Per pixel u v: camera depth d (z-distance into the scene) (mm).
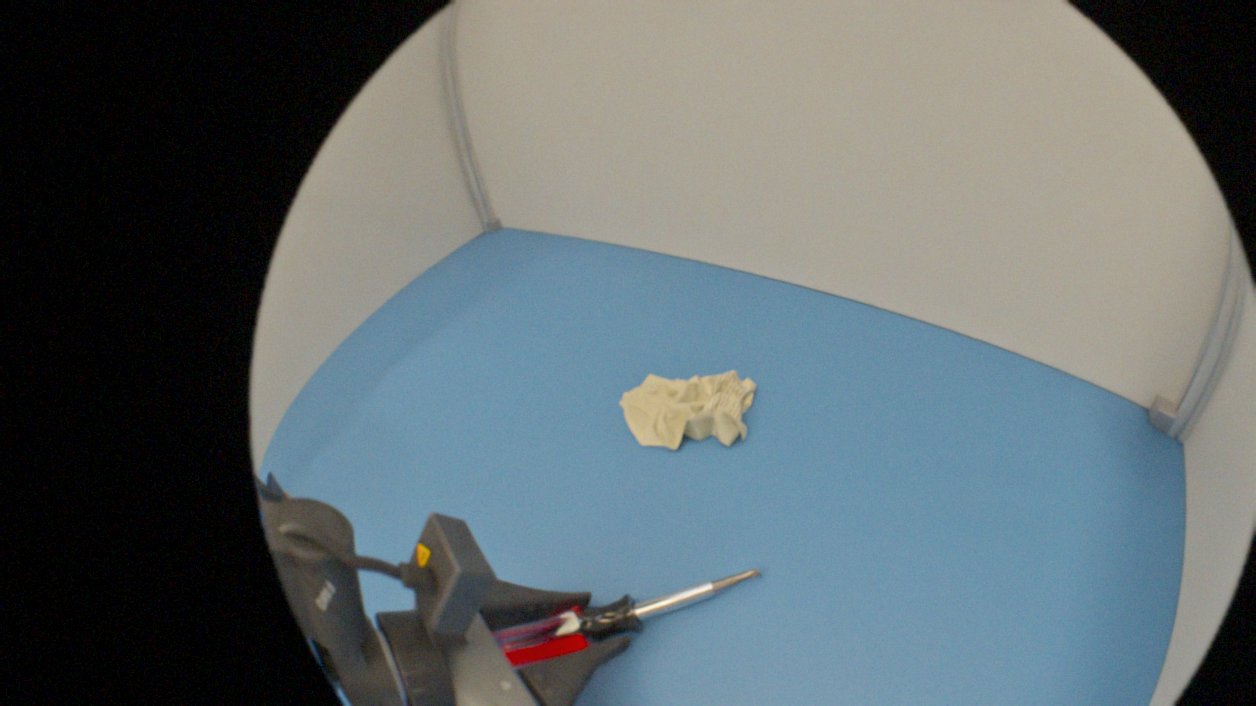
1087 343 397
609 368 500
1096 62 196
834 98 386
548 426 445
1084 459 355
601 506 372
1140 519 300
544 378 500
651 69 459
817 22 329
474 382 512
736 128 470
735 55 399
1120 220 295
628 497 377
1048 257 371
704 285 607
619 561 335
